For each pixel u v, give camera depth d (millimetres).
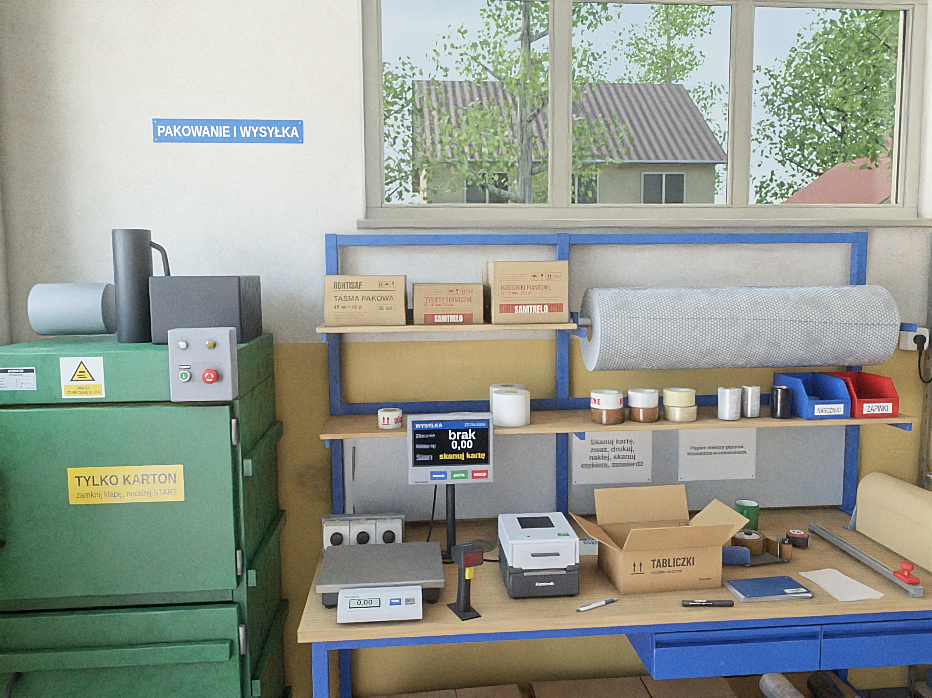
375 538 2367
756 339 2385
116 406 2004
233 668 2075
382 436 2303
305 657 2735
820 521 2699
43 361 1982
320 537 2696
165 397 2020
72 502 1995
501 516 2264
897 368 2835
